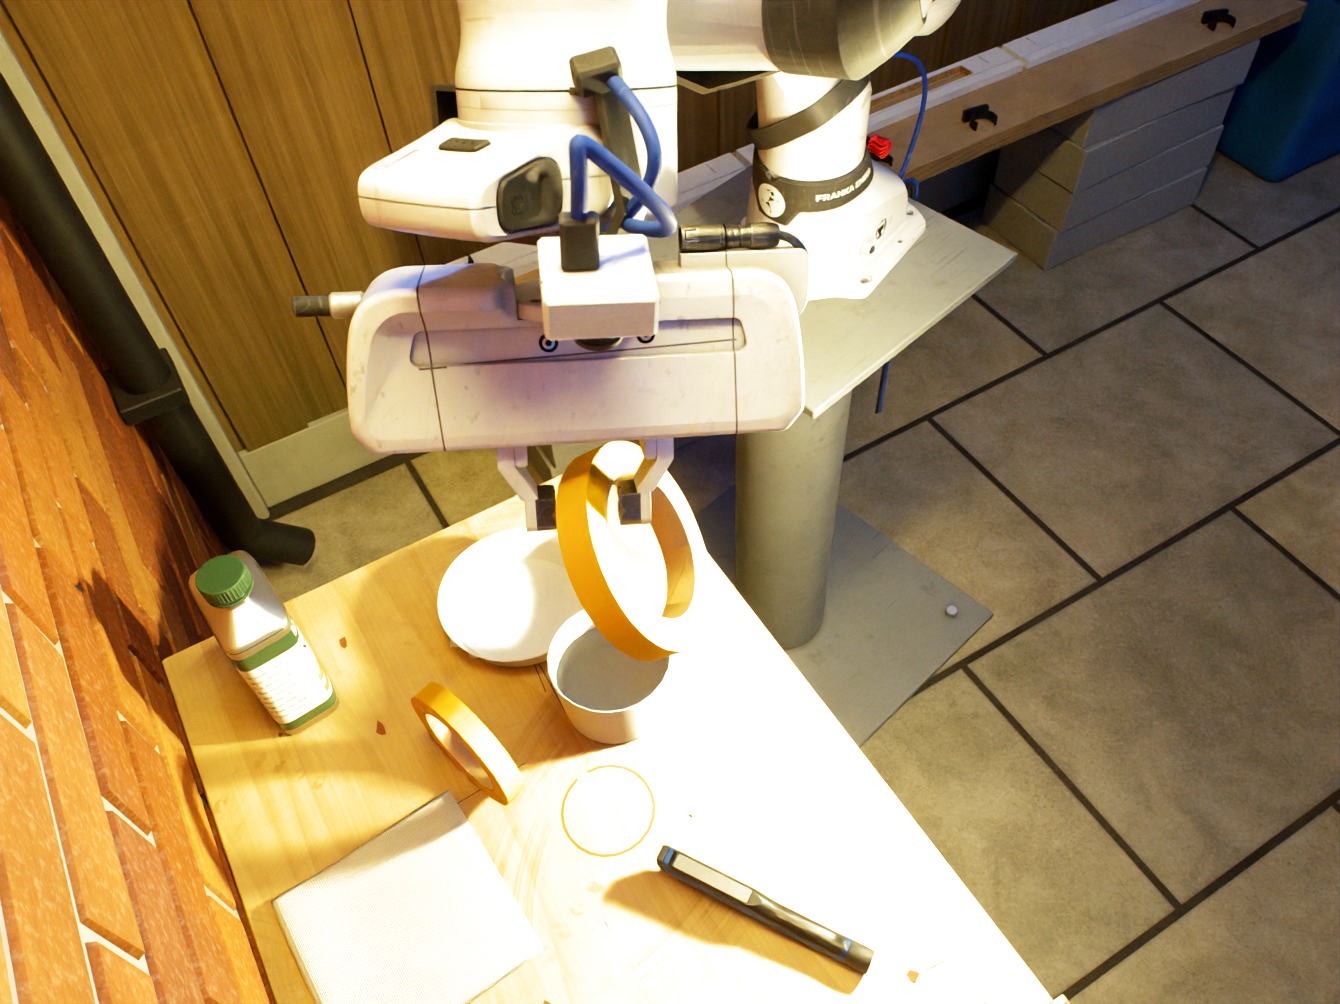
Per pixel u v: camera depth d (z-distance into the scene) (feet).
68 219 4.129
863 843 2.663
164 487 5.082
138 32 4.485
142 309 5.209
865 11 1.385
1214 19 6.894
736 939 2.535
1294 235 7.772
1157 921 4.876
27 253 4.359
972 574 6.078
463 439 1.513
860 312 3.778
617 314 1.081
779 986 2.468
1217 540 6.151
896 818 2.698
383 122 5.308
